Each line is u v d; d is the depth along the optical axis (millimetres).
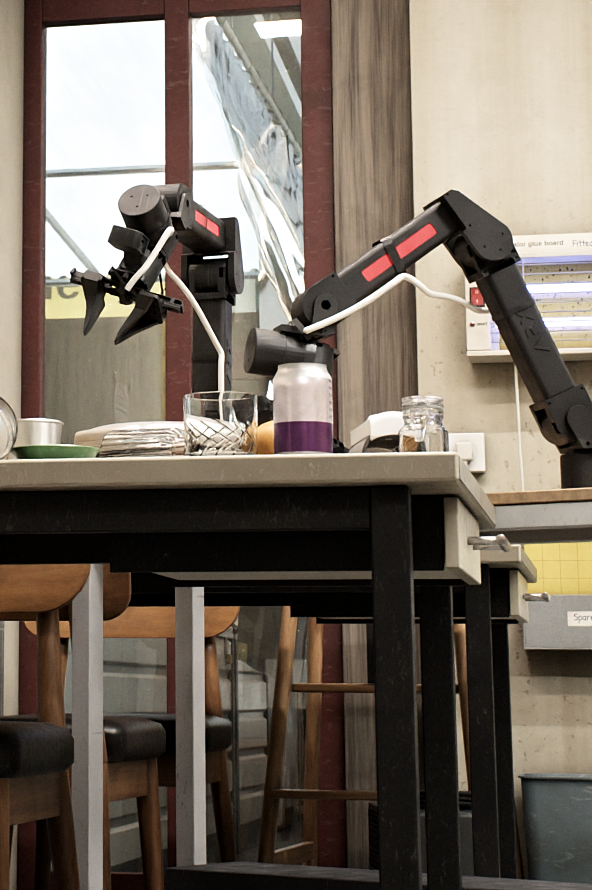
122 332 3212
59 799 3297
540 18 5260
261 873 3270
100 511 2507
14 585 3393
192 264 3567
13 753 2972
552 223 5168
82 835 3394
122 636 4820
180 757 3622
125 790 3829
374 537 2426
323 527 2448
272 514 2463
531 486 5072
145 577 3977
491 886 3085
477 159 5233
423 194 5247
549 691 4985
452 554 2522
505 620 4286
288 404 2585
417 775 2390
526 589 4255
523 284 3157
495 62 5265
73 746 3273
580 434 3115
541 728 4974
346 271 3117
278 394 2598
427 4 5327
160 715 4436
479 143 5239
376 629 2408
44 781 3217
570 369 5099
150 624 4816
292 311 3142
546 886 3097
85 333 3233
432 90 5287
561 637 4918
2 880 2940
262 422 3126
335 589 3899
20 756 2986
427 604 2969
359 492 2446
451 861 2905
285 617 4667
